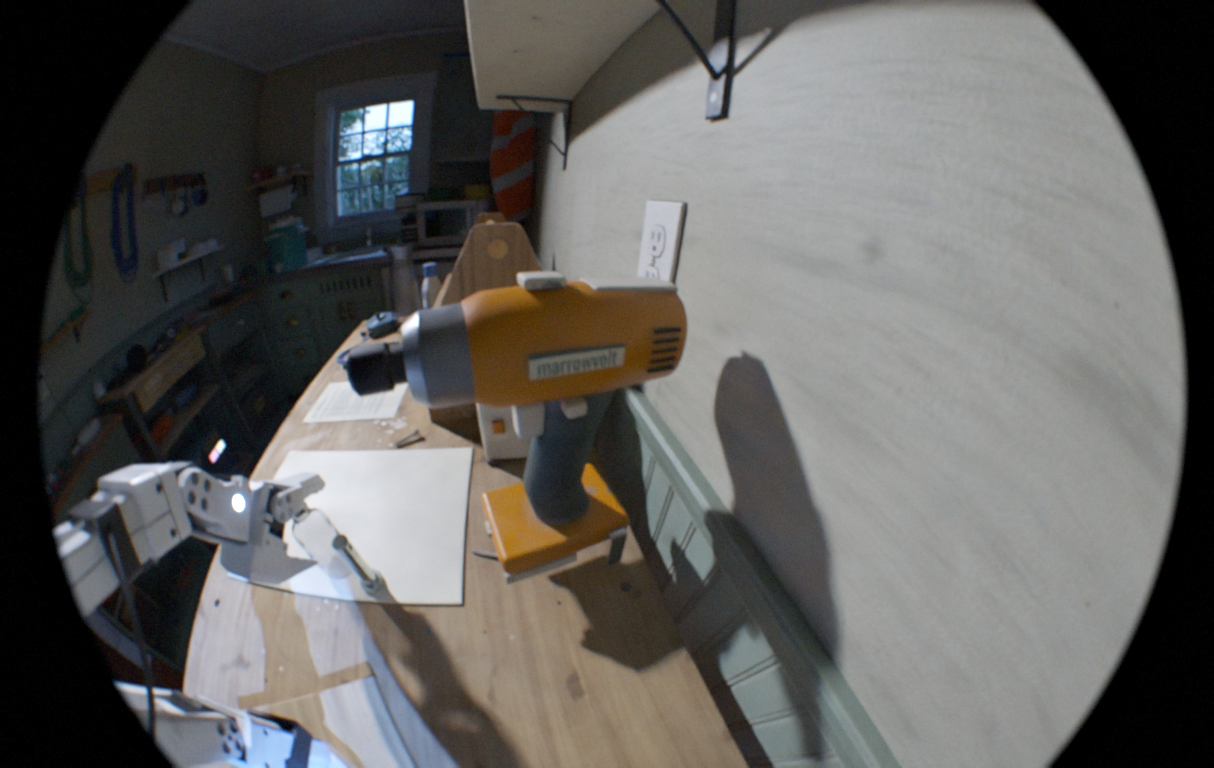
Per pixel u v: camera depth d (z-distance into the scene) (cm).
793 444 16.5
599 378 16.9
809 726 12.0
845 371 13.0
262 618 14.6
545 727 15.7
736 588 20.4
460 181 179.2
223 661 8.5
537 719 16.1
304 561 16.5
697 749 14.5
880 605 10.3
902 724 6.5
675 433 29.4
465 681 17.6
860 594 11.5
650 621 24.3
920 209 7.9
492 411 34.7
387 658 17.2
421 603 22.2
